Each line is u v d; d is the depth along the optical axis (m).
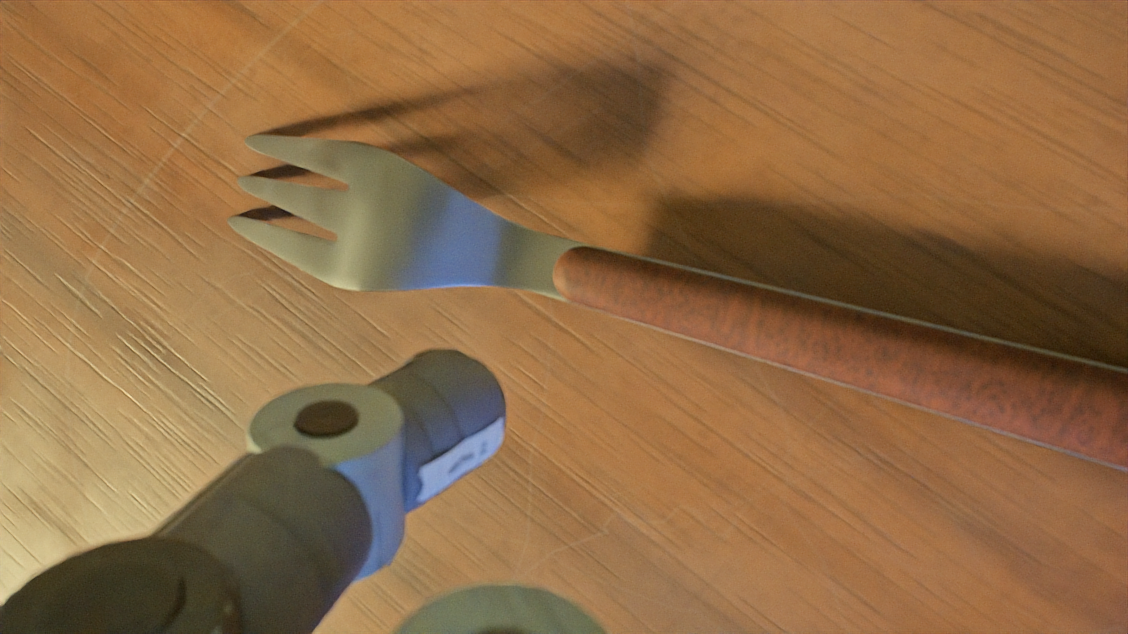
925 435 0.138
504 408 0.104
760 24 0.147
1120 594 0.130
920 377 0.125
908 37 0.139
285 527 0.076
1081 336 0.131
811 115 0.144
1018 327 0.134
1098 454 0.120
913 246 0.139
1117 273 0.130
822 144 0.143
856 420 0.142
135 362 0.189
